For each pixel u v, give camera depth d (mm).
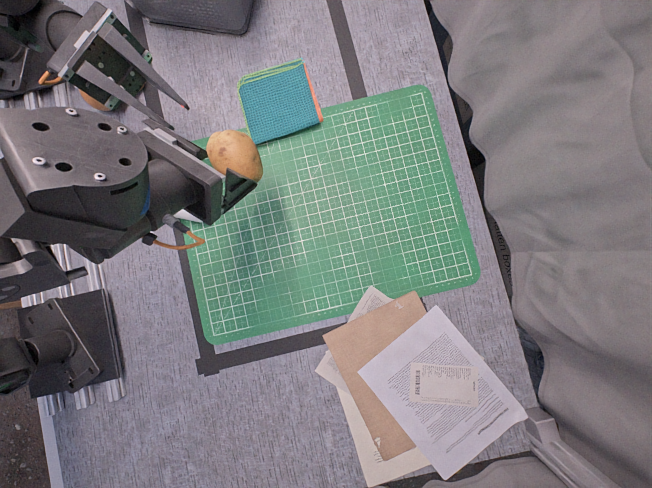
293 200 490
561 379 424
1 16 263
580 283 339
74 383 449
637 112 239
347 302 476
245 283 484
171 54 518
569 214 338
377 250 480
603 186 285
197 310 486
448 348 464
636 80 243
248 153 326
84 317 466
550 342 419
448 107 494
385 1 510
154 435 475
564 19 293
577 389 395
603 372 352
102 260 213
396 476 457
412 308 469
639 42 237
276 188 493
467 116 871
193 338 483
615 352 304
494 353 465
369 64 504
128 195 155
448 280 472
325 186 490
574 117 306
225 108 508
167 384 480
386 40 506
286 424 469
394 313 469
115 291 493
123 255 497
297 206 489
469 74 447
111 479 473
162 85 309
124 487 471
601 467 380
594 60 271
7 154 119
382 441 456
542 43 325
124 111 514
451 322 470
